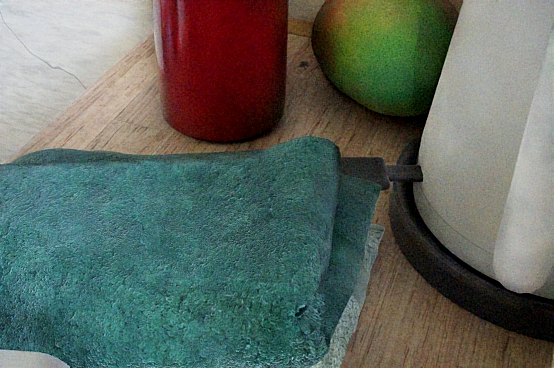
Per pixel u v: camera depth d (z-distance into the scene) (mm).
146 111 527
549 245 288
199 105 481
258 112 491
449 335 376
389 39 474
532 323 368
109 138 500
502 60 337
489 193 362
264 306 294
